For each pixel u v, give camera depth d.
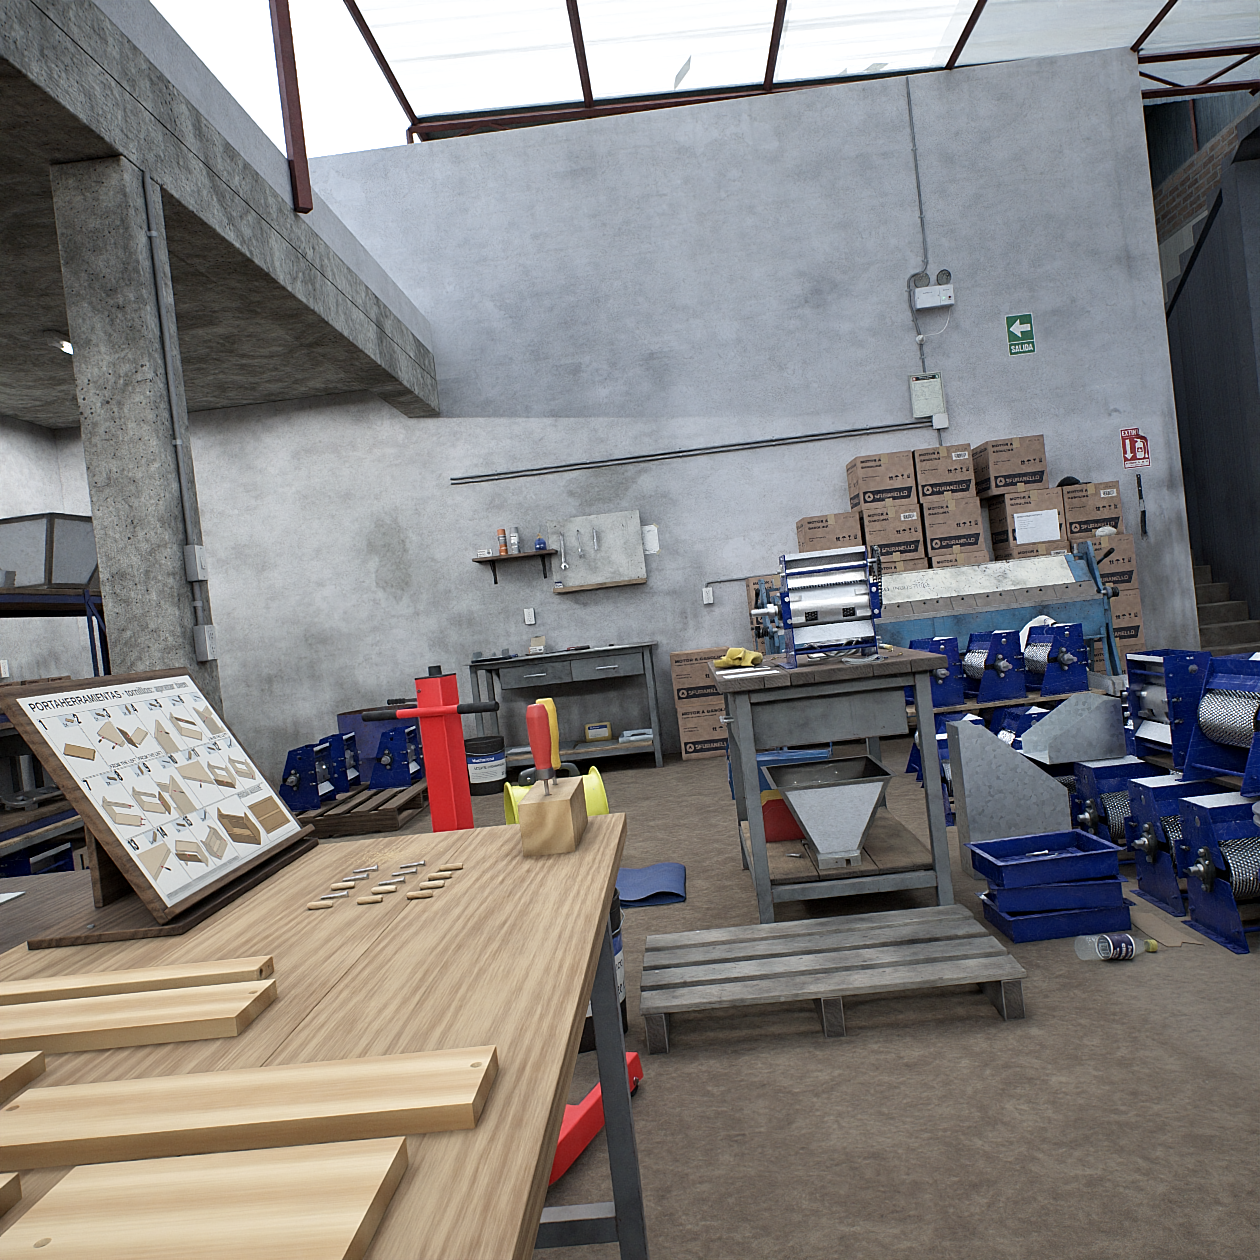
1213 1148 1.870
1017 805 3.672
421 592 7.868
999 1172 1.874
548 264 7.770
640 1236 1.547
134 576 3.366
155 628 3.367
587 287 7.761
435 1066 0.699
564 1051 0.740
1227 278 9.344
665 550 7.780
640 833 5.102
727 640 7.775
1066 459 7.636
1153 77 7.603
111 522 3.365
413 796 6.327
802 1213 1.819
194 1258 0.505
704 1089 2.328
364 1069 0.708
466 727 7.876
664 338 7.745
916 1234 1.723
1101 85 7.565
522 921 1.075
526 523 7.821
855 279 7.674
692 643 7.787
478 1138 0.626
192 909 1.243
